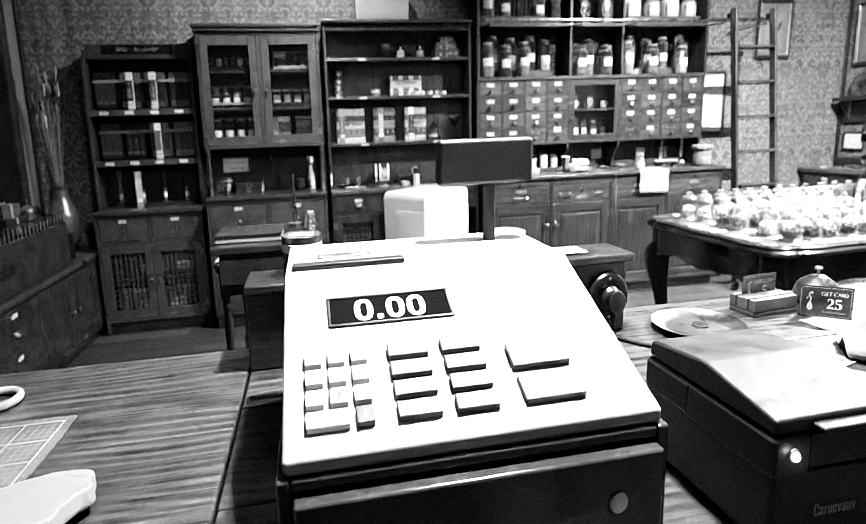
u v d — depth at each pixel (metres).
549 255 0.674
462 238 0.786
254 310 0.895
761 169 5.342
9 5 3.852
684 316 1.080
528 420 0.482
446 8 4.497
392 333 0.556
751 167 5.316
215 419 0.763
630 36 4.719
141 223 4.005
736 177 4.533
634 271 4.637
